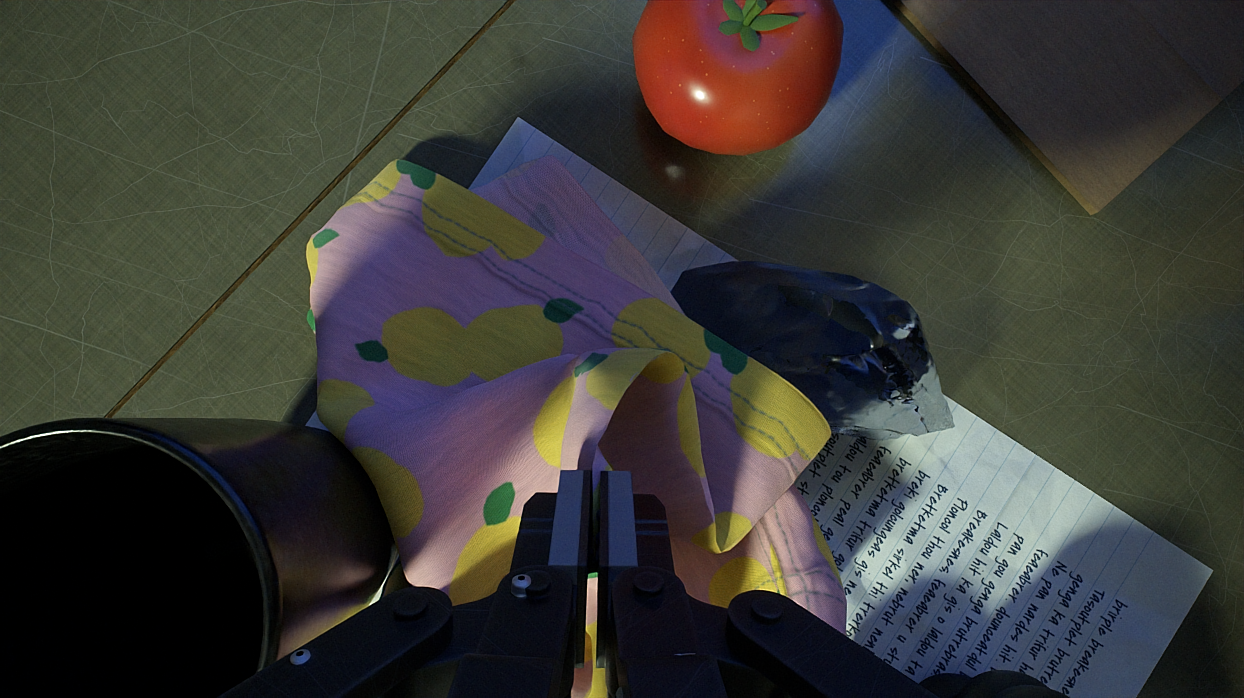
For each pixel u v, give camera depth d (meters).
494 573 0.198
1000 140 0.242
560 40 0.243
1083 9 0.241
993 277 0.240
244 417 0.235
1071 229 0.241
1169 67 0.240
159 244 0.238
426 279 0.221
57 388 0.235
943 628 0.233
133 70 0.241
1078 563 0.235
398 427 0.191
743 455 0.195
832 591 0.200
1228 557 0.236
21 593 0.154
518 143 0.241
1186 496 0.237
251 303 0.237
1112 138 0.239
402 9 0.243
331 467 0.176
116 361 0.236
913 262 0.240
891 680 0.096
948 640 0.233
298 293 0.238
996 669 0.233
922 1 0.241
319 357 0.210
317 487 0.162
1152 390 0.238
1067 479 0.236
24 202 0.239
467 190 0.227
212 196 0.239
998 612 0.234
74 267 0.238
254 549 0.130
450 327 0.222
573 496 0.140
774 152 0.242
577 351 0.217
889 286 0.239
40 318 0.237
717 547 0.188
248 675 0.179
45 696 0.150
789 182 0.241
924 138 0.242
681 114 0.203
